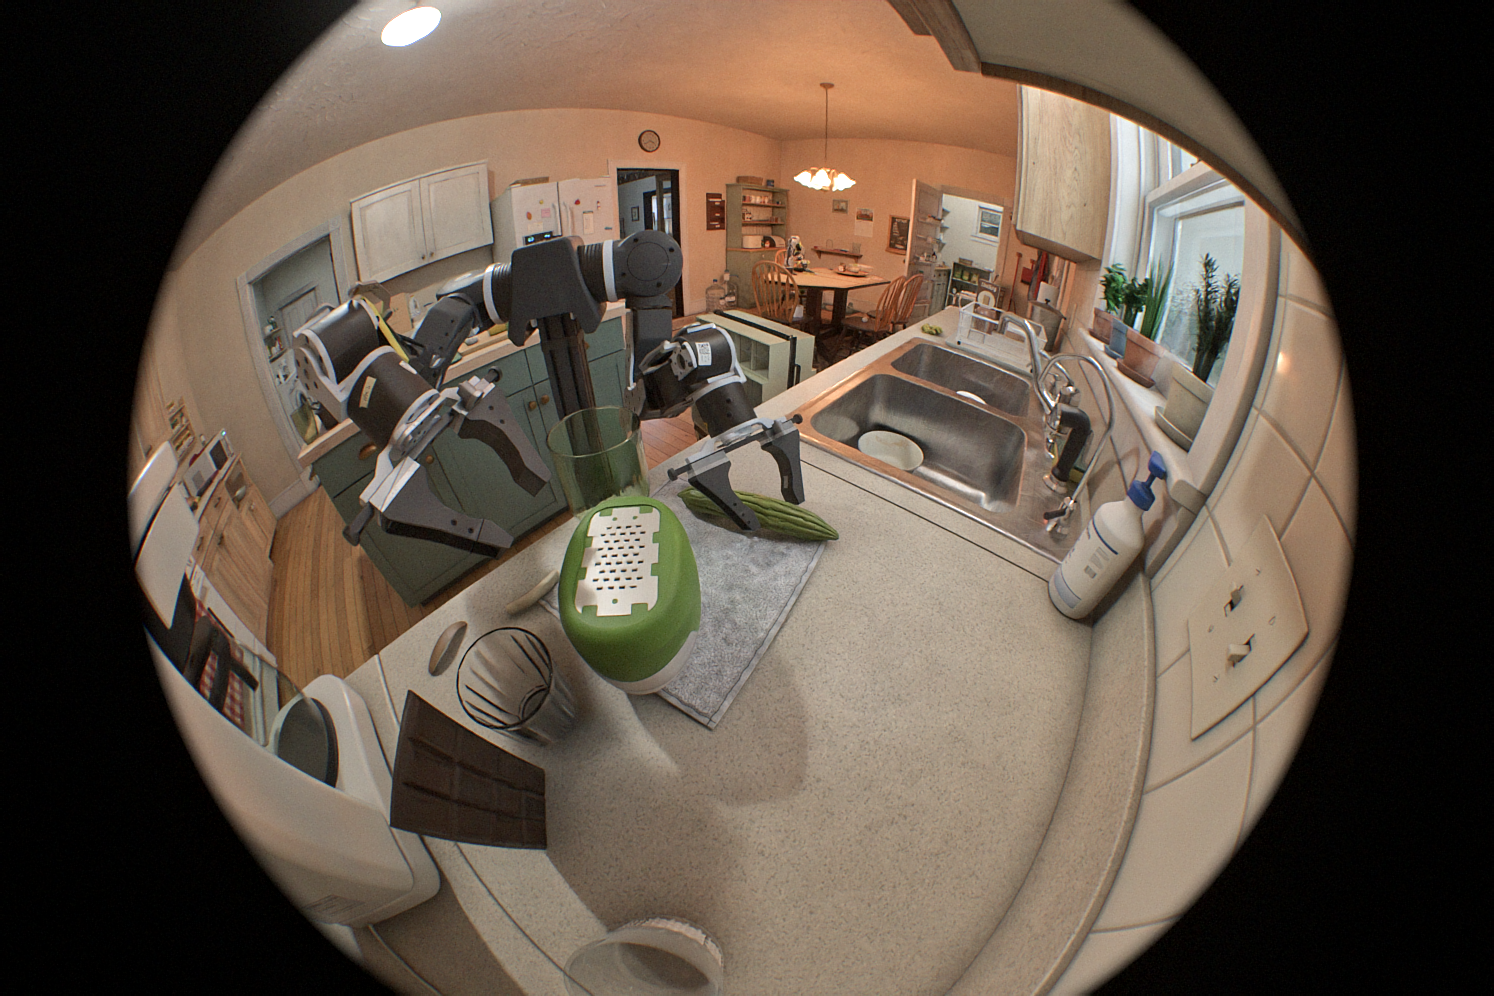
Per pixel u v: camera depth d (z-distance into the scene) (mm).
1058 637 298
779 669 306
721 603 356
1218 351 147
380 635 1082
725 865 172
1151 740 109
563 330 517
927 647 314
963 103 1685
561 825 183
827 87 2016
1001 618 329
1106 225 577
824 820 199
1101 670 230
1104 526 263
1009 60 76
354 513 845
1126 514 244
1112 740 149
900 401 843
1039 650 291
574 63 1300
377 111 660
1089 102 64
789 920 134
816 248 5034
